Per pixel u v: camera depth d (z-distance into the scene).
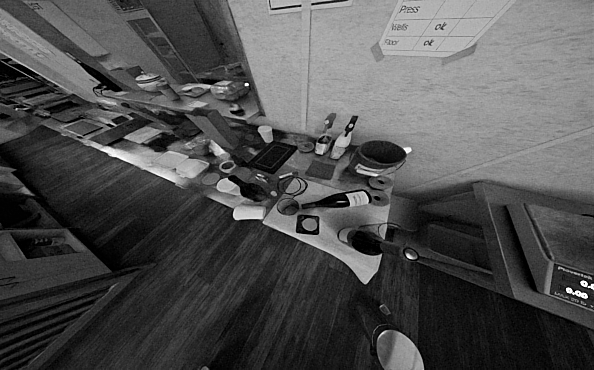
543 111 0.335
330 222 0.501
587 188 0.467
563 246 0.382
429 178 0.725
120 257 1.246
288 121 0.725
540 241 0.402
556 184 0.495
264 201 0.579
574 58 0.256
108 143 0.969
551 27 0.237
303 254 1.147
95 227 1.457
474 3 0.242
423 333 0.832
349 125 0.462
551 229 0.410
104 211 1.577
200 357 0.660
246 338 0.876
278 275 1.070
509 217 0.490
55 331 0.812
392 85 0.402
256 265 1.124
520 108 0.346
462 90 0.355
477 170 0.566
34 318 0.661
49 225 1.382
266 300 0.983
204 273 1.117
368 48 0.348
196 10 1.670
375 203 0.500
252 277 1.075
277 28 0.380
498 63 0.294
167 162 0.786
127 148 0.916
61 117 1.204
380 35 0.320
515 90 0.321
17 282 0.752
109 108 1.099
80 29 1.801
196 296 1.028
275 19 0.364
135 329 0.941
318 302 0.955
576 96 0.296
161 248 1.268
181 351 0.862
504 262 0.414
